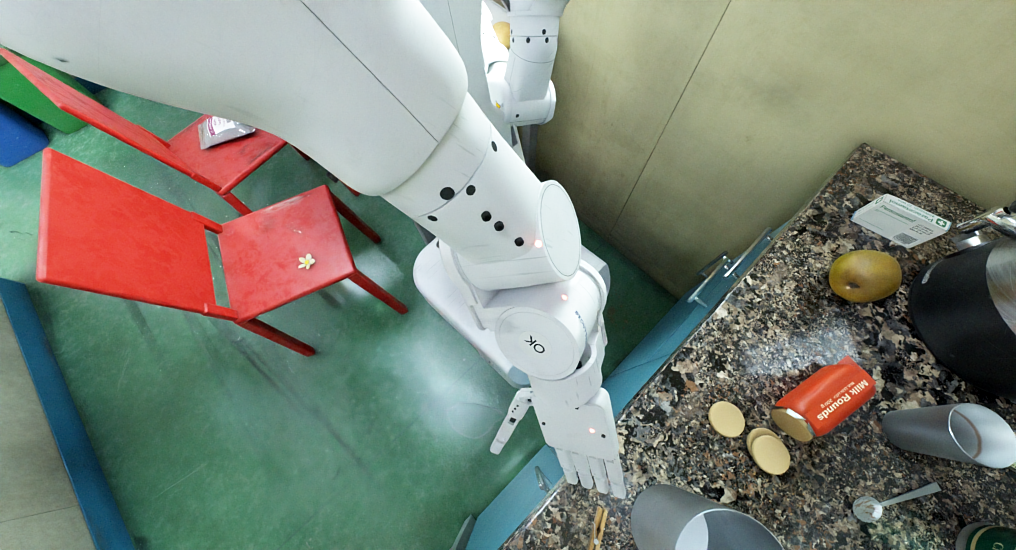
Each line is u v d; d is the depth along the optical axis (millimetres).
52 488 1134
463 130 159
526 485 858
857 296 477
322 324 1464
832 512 423
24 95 1727
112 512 1216
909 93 551
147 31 89
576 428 338
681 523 316
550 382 288
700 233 1092
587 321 271
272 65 106
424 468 1247
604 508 434
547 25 539
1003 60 466
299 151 1721
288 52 107
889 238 550
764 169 805
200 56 97
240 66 102
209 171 1223
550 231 228
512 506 794
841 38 566
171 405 1365
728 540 381
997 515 415
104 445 1320
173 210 987
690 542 416
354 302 1495
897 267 457
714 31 695
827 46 585
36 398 1290
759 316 515
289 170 1779
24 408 1235
